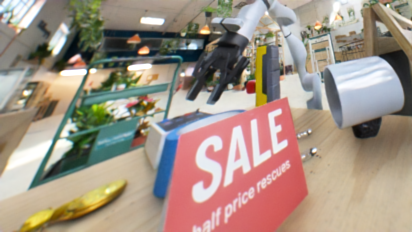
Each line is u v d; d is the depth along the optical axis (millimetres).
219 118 242
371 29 319
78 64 8524
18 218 151
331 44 4518
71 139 967
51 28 6350
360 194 117
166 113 1211
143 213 132
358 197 115
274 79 341
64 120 884
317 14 10532
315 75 793
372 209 104
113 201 153
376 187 120
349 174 138
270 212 104
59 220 133
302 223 103
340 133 214
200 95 6443
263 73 340
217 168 103
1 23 3941
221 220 90
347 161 155
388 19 297
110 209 143
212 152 106
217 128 117
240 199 100
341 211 106
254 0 481
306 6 11482
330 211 108
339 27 9085
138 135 1185
